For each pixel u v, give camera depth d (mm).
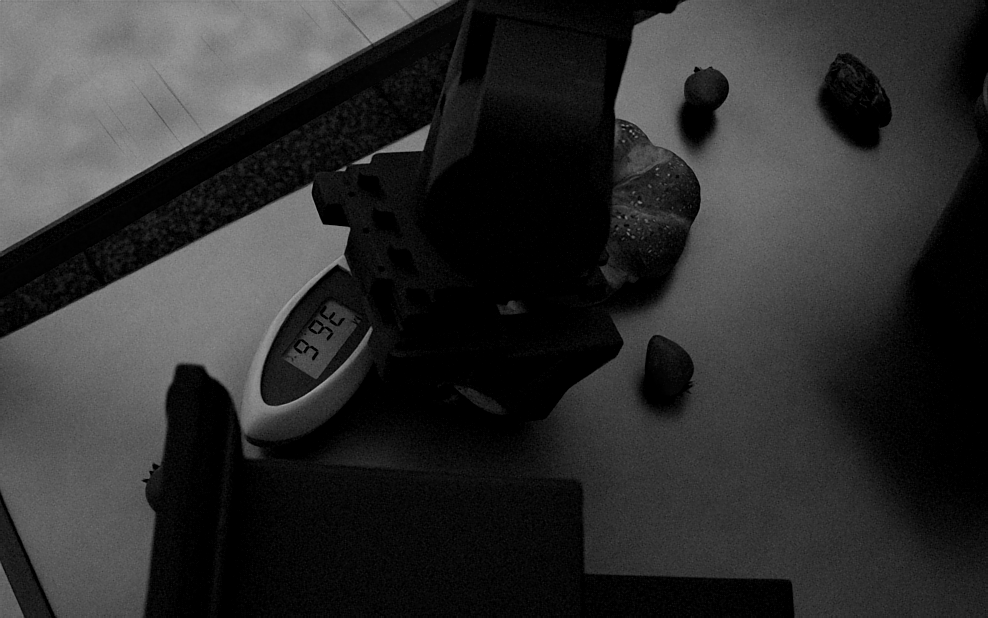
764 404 631
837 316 659
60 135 667
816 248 679
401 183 537
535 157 396
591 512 596
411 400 618
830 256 677
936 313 664
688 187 654
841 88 718
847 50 751
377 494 371
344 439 605
